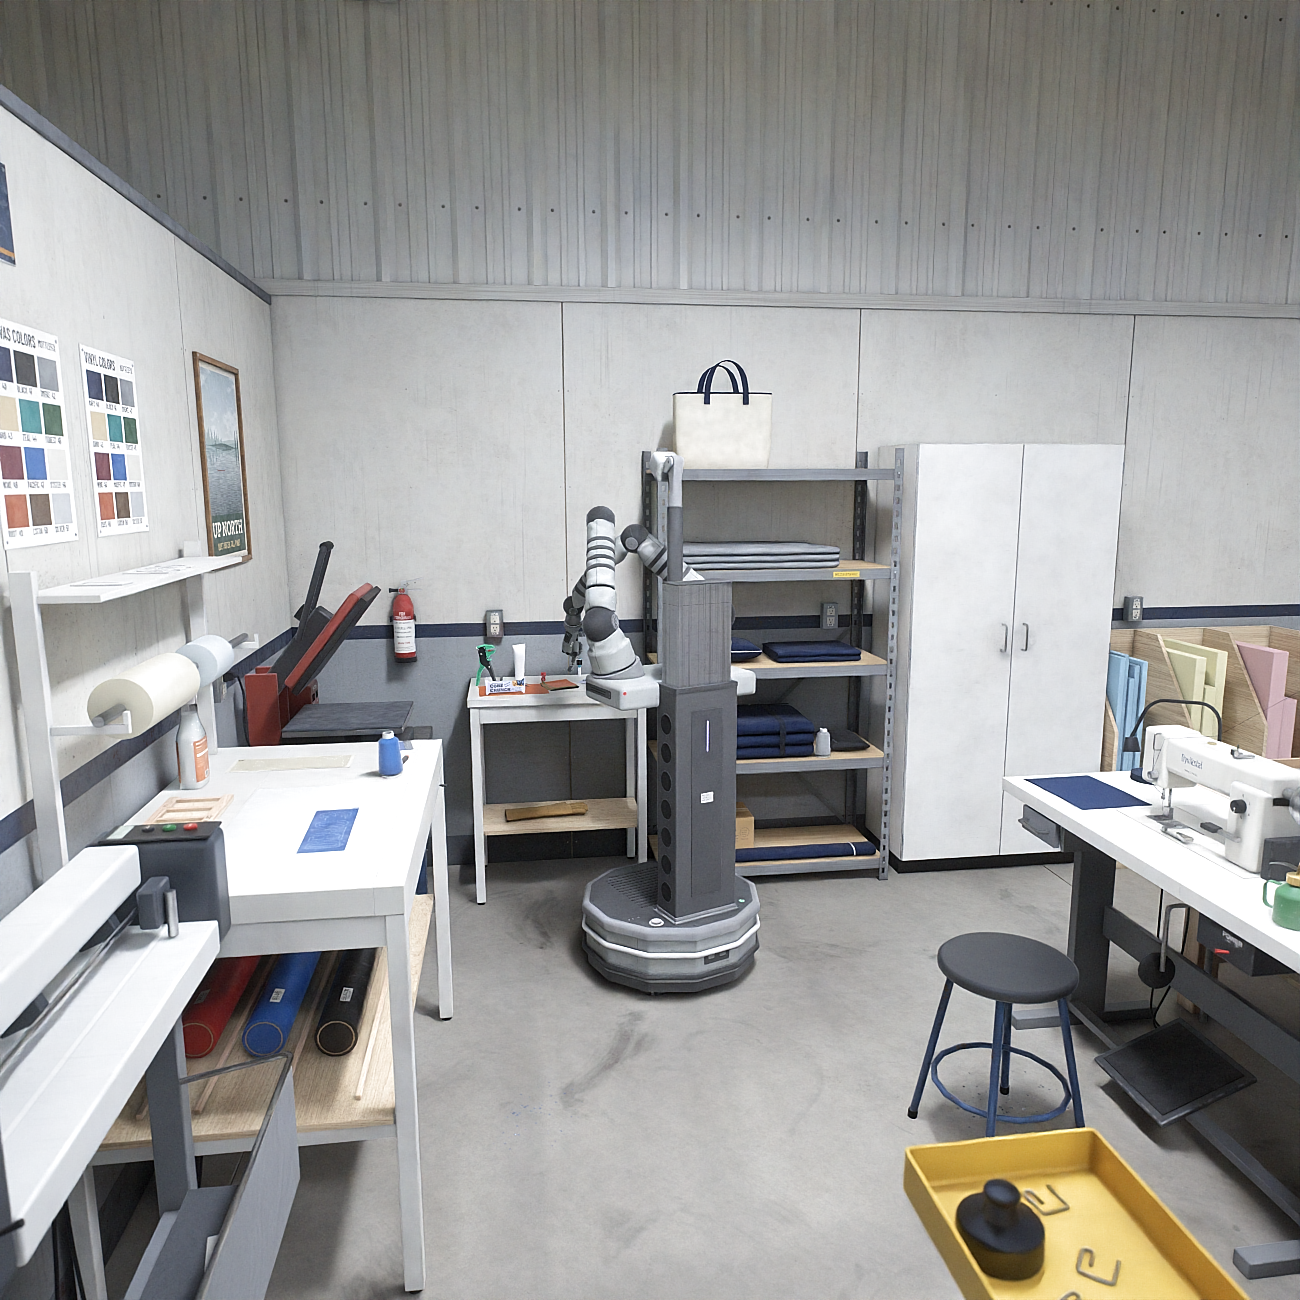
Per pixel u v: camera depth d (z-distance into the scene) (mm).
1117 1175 1040
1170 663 4502
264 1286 1596
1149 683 4630
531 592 4315
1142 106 4352
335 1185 2434
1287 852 2259
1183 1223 2301
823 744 4181
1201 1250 913
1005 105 4259
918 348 4379
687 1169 2487
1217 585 4788
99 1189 2160
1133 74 4322
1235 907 2139
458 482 4192
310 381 4039
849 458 4419
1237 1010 2523
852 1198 2384
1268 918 2085
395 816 2350
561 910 3996
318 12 3825
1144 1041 2783
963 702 4201
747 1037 3077
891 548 4301
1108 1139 2595
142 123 3797
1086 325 4473
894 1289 2115
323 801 2463
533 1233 2276
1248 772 2337
